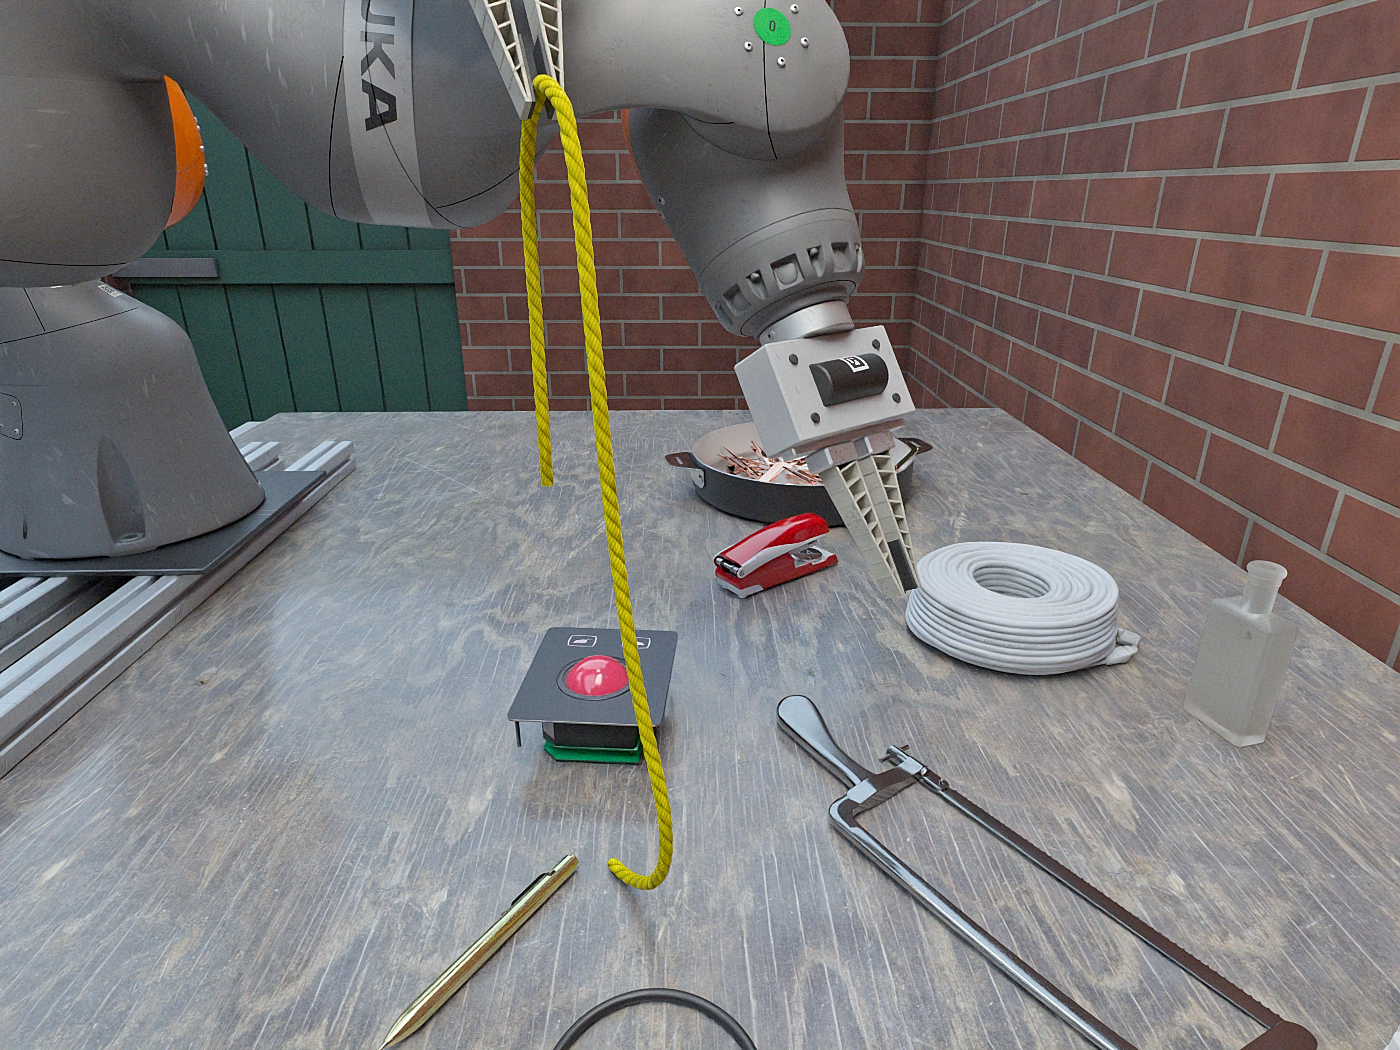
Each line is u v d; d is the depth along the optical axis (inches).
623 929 17.20
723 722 23.90
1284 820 20.20
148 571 29.26
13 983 16.02
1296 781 21.54
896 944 16.86
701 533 37.10
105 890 18.15
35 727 22.70
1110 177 49.90
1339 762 22.25
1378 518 30.70
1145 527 37.81
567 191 88.21
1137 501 40.98
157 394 30.87
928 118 86.06
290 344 97.60
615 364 95.38
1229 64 38.96
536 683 22.81
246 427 54.06
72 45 15.99
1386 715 24.25
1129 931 17.17
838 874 18.59
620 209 88.98
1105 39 50.41
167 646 27.86
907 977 16.16
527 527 37.74
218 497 32.74
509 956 16.59
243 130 17.20
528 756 22.46
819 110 17.12
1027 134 61.95
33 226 16.90
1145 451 46.25
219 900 17.89
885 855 18.59
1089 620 25.26
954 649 26.45
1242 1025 15.23
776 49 16.51
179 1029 15.14
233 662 26.92
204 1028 15.16
